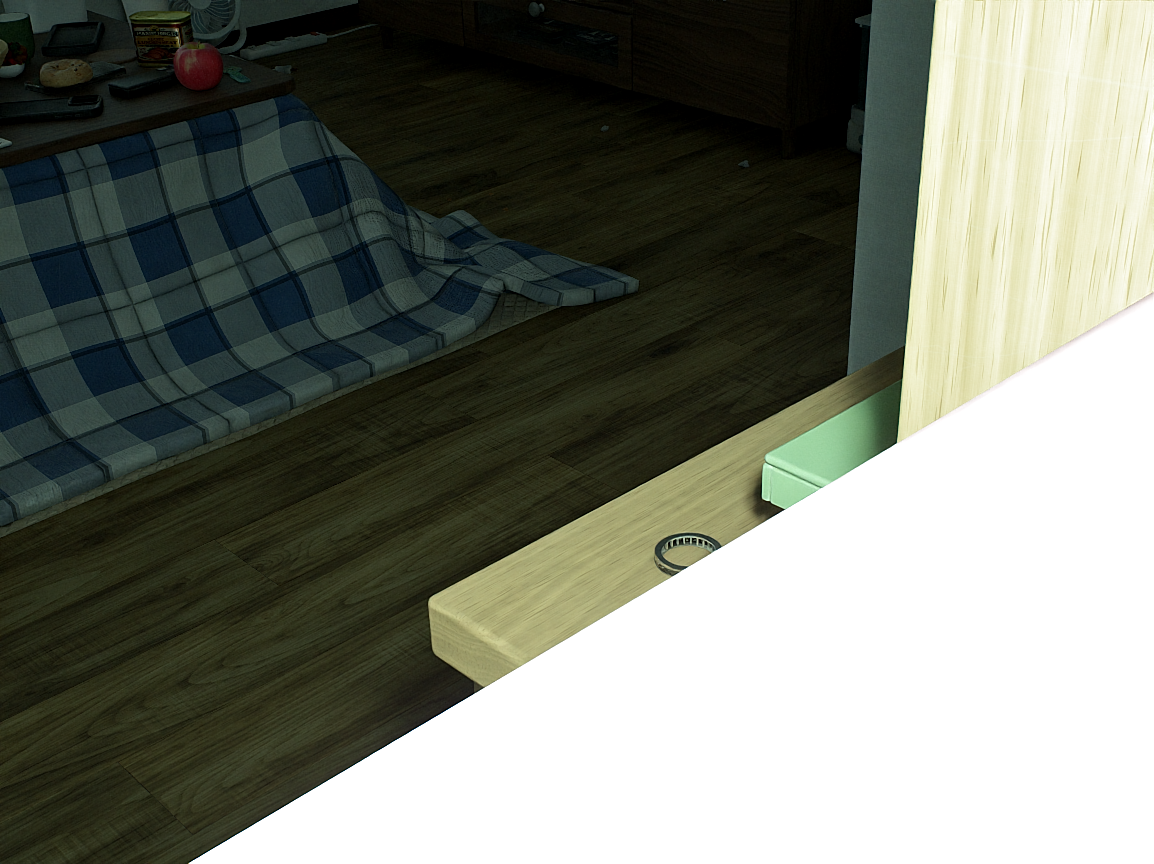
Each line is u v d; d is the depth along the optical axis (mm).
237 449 2172
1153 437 109
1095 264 211
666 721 83
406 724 1624
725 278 2674
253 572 1891
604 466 2100
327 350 2380
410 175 3211
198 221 2393
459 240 2738
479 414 2247
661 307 2571
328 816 77
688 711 83
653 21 3312
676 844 75
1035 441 109
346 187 2486
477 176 3193
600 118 3532
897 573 95
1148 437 109
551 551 463
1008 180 216
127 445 2126
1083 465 106
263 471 2114
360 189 2499
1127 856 73
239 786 1545
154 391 2261
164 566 1908
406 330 2439
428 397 2300
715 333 2474
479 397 2295
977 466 106
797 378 2322
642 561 457
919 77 1256
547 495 2036
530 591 444
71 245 2259
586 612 434
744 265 2724
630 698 85
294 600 1835
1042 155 211
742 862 73
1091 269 211
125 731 1626
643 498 489
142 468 2120
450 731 83
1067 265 214
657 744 81
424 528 1971
